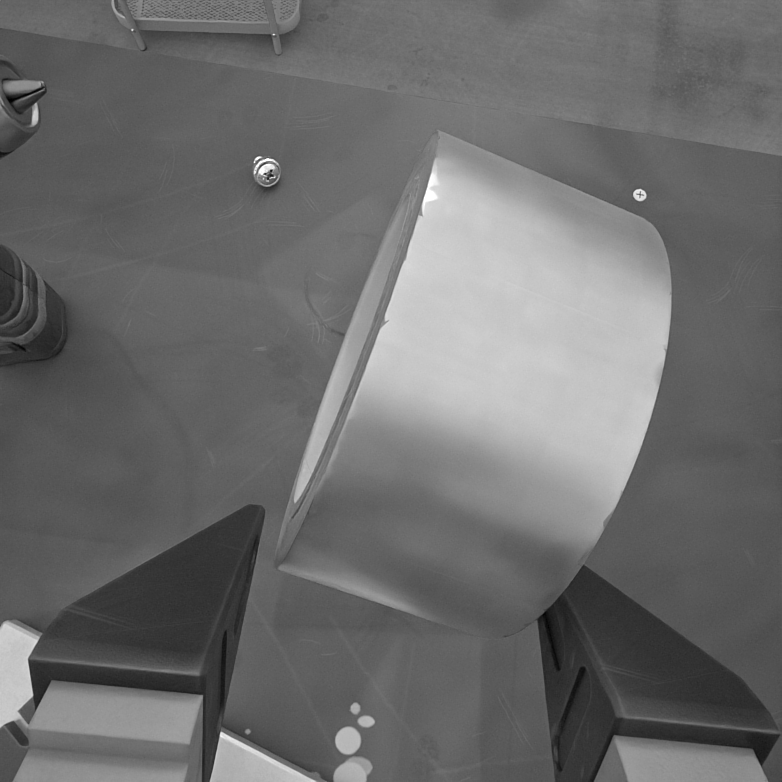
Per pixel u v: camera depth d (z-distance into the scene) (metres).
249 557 0.143
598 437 0.121
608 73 1.537
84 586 0.372
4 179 0.433
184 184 0.433
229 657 0.130
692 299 0.417
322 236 0.425
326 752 0.353
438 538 0.126
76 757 0.099
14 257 0.351
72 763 0.098
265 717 0.357
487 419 0.118
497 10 1.576
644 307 0.127
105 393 0.399
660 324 0.126
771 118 1.512
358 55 1.542
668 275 0.133
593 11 1.578
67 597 0.371
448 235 0.121
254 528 0.152
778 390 0.403
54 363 0.403
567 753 0.129
